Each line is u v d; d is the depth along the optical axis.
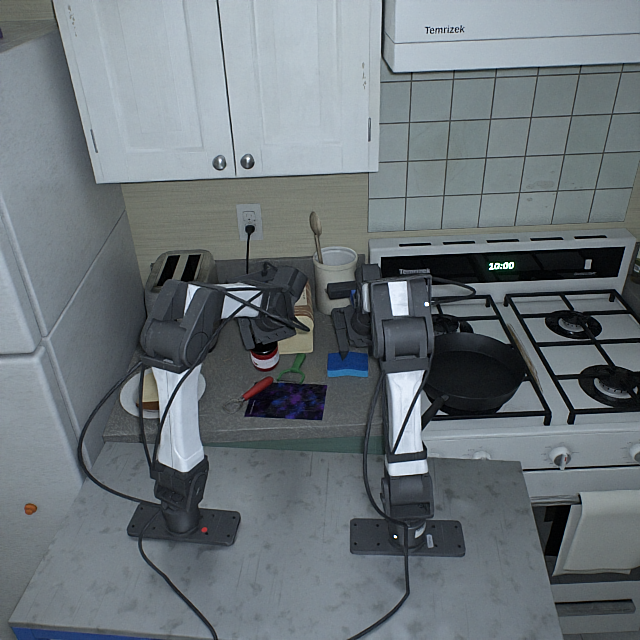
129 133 1.311
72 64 1.244
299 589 1.010
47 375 1.157
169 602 0.998
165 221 1.760
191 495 1.048
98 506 1.170
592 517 1.386
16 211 1.063
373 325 0.977
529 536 1.081
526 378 1.468
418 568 1.035
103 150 1.322
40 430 1.210
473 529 1.097
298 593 1.004
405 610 0.973
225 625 0.962
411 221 1.774
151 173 1.353
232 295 0.985
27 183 1.109
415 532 1.030
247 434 1.359
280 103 1.280
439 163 1.681
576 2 1.073
